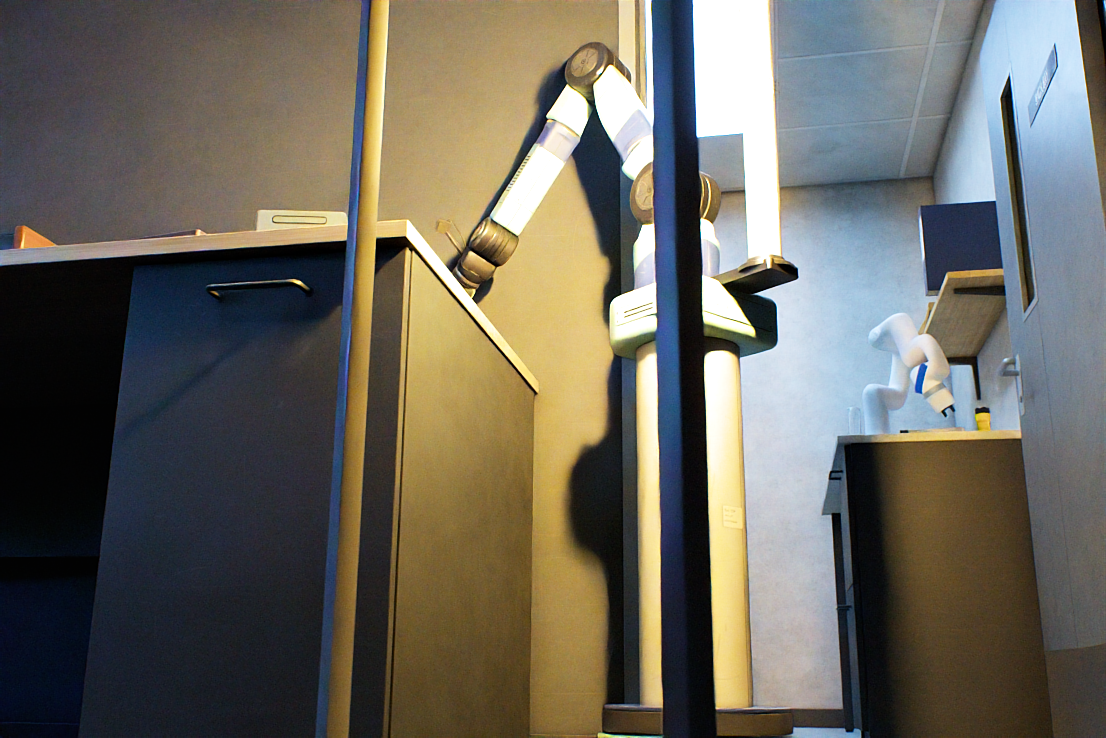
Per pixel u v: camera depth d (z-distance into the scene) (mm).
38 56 2751
